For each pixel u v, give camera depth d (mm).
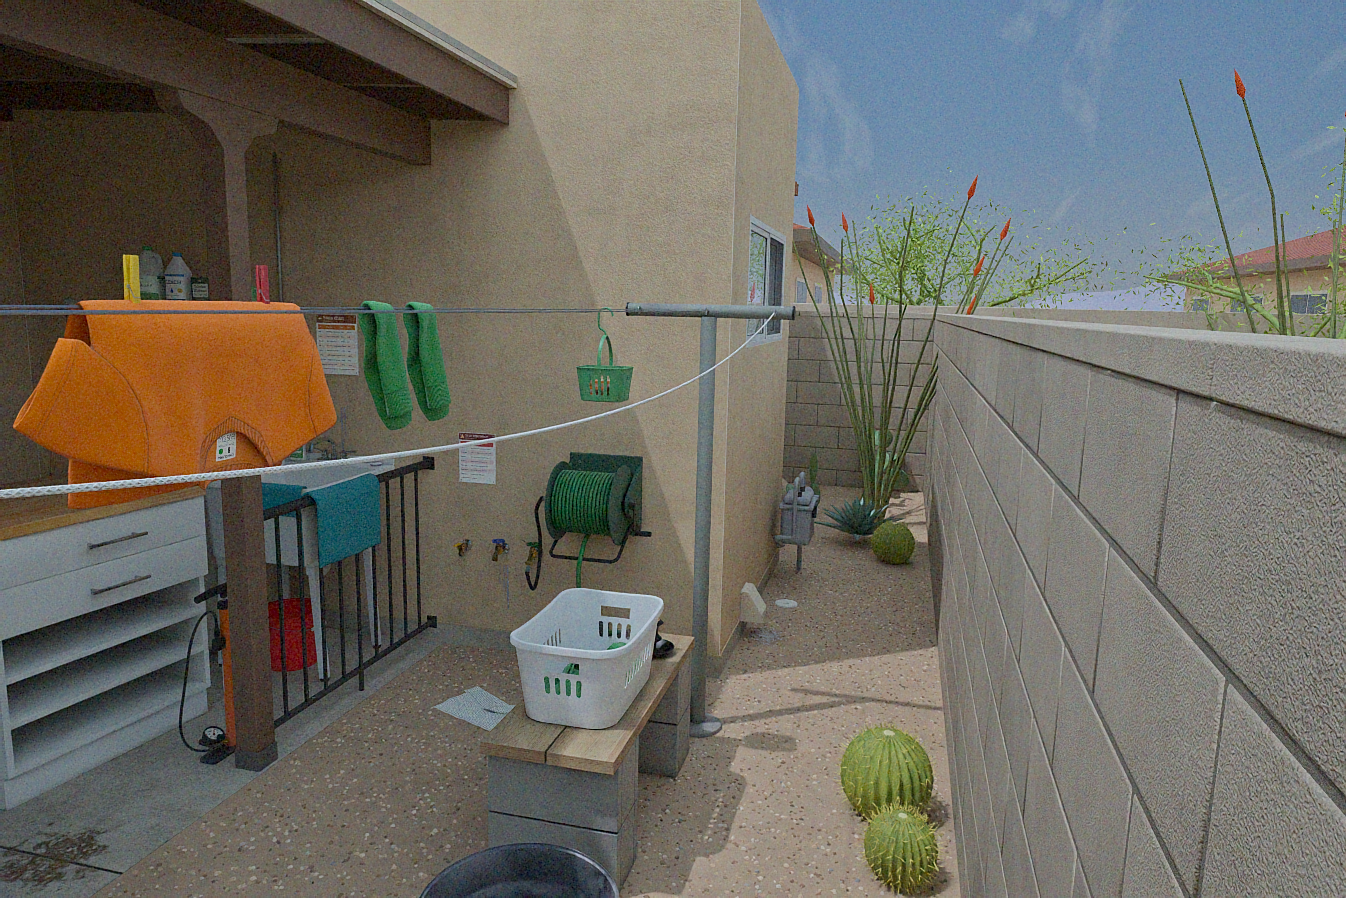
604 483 3663
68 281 4552
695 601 3406
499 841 2540
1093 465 1168
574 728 2543
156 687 3426
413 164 3935
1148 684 865
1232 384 681
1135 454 965
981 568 2511
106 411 1069
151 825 2766
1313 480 550
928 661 4202
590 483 3675
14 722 2800
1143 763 864
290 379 1372
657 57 3628
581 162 3774
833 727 3512
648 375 3839
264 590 3063
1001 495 2151
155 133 4289
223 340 1234
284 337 1355
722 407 3776
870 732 2920
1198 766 716
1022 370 1916
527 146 3824
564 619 2949
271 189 4173
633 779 2564
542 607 4136
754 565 4798
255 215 4215
